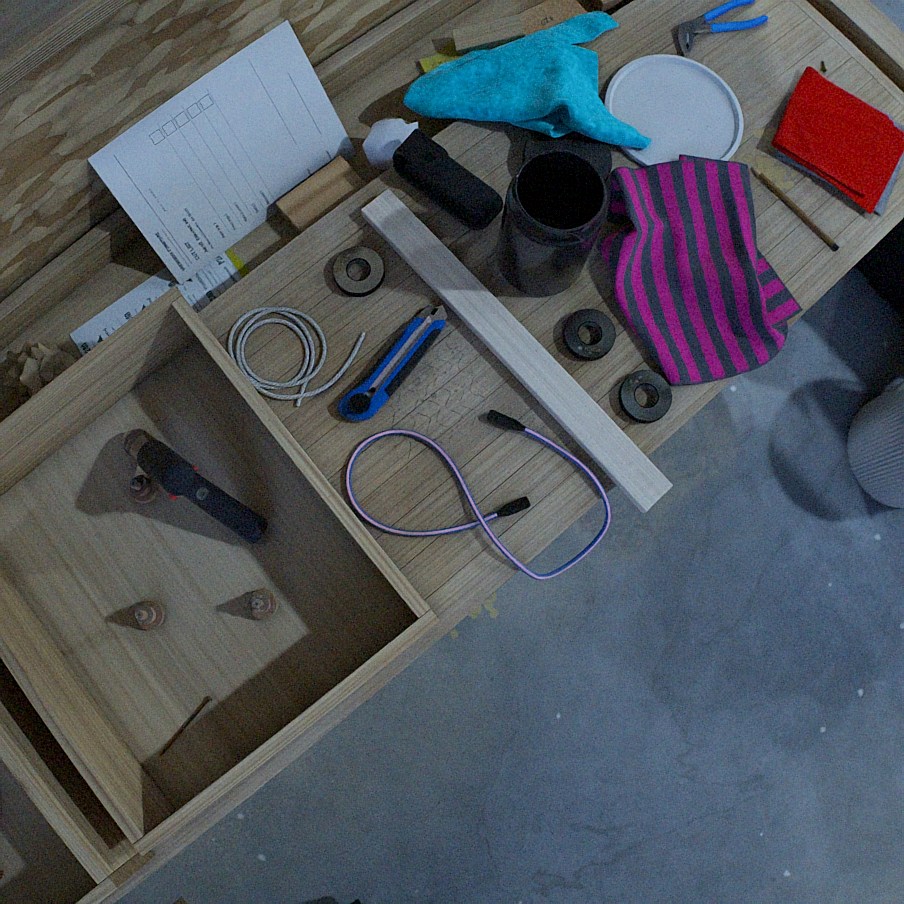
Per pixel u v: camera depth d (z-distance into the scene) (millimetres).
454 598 949
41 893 855
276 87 1016
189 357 991
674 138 1073
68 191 954
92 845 778
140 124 947
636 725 1780
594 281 1031
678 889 1704
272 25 969
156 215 1016
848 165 1067
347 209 1047
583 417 977
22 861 863
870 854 1718
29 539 942
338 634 927
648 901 1698
